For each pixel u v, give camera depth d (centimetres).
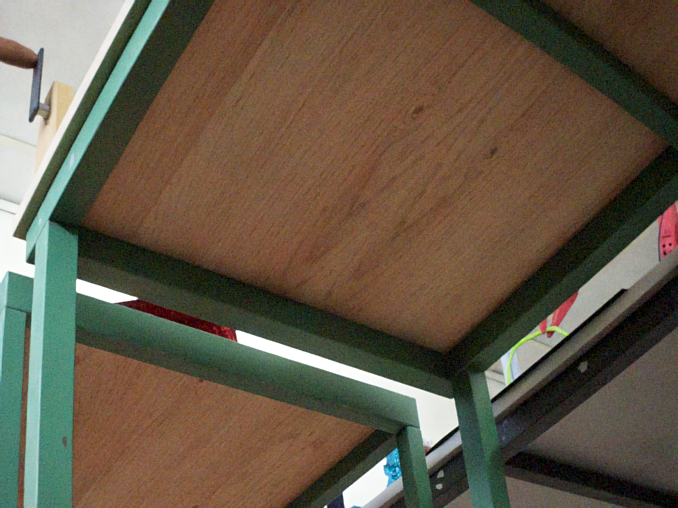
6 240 408.9
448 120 83.2
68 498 72.9
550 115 83.2
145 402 112.1
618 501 136.2
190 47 74.9
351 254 97.0
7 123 381.4
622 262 487.4
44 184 85.5
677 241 125.1
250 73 77.5
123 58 73.8
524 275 101.9
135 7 71.3
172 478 127.5
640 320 100.3
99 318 97.5
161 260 94.0
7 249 407.1
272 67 77.2
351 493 455.6
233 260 96.2
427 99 81.1
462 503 136.5
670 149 86.4
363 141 84.6
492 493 101.2
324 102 80.6
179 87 78.1
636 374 112.5
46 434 74.3
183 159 84.7
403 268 99.4
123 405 112.2
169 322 102.5
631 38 76.1
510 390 115.7
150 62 71.5
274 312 99.5
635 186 90.1
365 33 75.0
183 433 118.4
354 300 103.1
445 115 82.7
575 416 119.3
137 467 124.3
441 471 126.1
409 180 89.0
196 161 85.0
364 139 84.4
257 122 81.9
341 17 73.6
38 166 89.8
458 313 106.5
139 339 99.1
